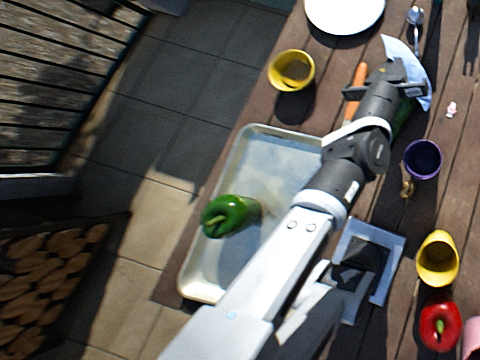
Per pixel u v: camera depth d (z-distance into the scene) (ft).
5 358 3.132
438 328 1.453
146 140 4.311
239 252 1.803
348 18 2.216
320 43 2.180
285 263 0.712
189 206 4.091
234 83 4.564
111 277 3.848
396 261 1.772
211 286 1.748
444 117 2.055
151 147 4.287
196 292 1.706
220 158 1.951
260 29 4.811
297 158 1.956
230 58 4.671
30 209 3.621
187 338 0.558
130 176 4.177
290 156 1.959
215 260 1.789
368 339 1.705
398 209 1.893
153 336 3.689
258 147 1.970
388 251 1.773
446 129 2.034
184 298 1.741
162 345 3.667
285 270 0.698
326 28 2.149
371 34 2.231
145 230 4.001
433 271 1.648
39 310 3.305
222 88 4.540
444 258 1.814
